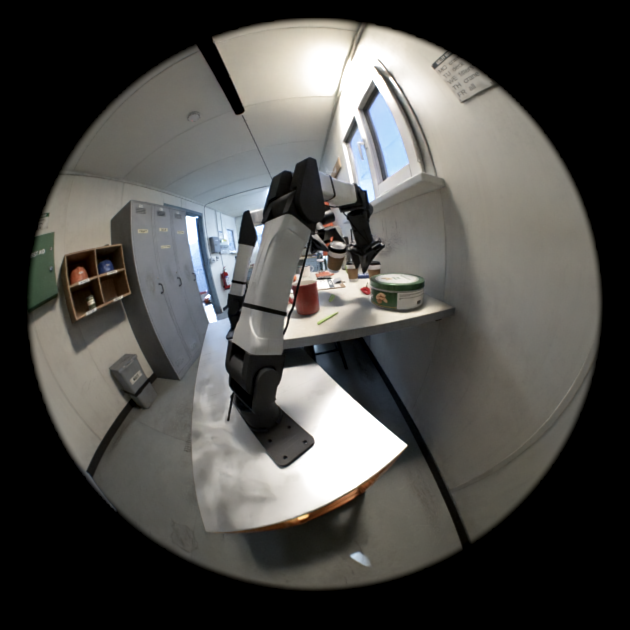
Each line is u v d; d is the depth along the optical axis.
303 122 0.920
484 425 0.209
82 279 0.307
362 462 0.153
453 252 0.364
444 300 0.444
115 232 0.640
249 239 0.529
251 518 0.070
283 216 0.209
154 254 1.017
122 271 0.740
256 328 0.196
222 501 0.085
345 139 0.858
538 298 0.110
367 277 0.891
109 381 0.528
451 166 0.241
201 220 2.402
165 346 1.087
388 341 0.949
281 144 1.268
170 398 0.932
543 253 0.080
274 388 0.206
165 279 1.186
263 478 0.136
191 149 0.826
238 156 1.299
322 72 0.293
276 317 0.220
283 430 0.214
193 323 1.595
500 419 0.161
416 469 0.406
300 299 0.486
